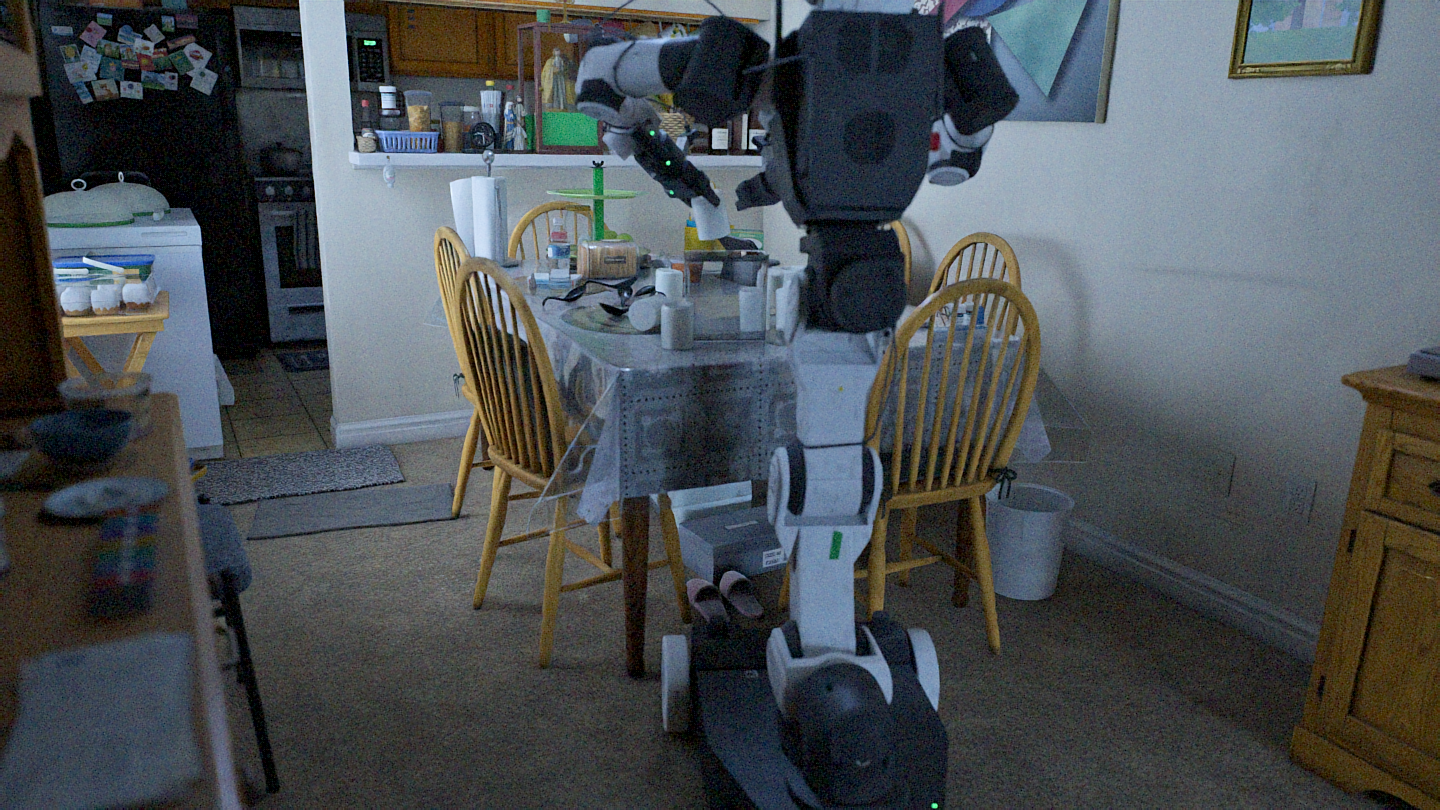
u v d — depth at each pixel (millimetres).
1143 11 2785
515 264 3540
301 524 3236
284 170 5678
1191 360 2776
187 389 3706
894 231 1670
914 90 1575
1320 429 2485
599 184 3532
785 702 1819
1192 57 2672
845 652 1905
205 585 1013
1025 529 2800
